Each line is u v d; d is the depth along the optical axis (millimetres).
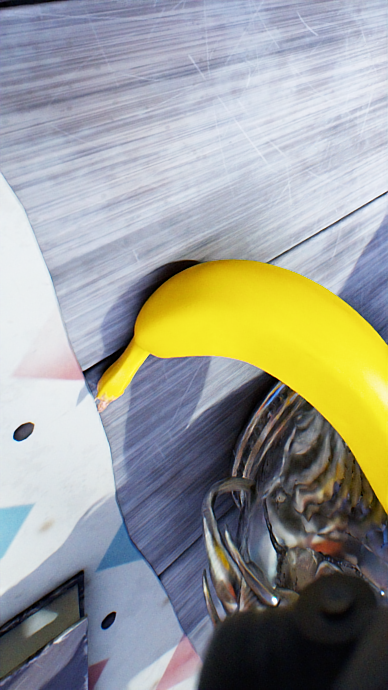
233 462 225
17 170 139
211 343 156
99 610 194
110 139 155
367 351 152
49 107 141
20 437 154
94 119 150
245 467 219
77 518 177
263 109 197
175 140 172
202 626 244
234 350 155
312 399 151
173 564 221
